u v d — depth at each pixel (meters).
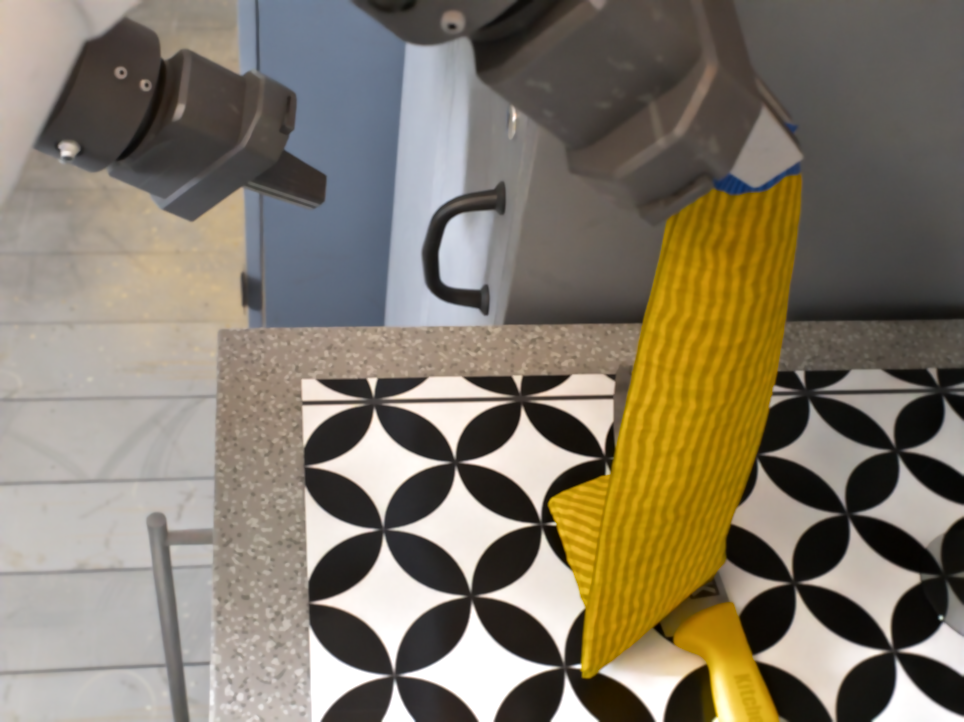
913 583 0.726
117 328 1.977
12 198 2.127
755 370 0.540
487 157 0.893
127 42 0.744
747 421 0.567
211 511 1.791
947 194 0.799
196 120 0.763
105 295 2.017
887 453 0.783
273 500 0.723
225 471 0.732
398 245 1.523
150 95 0.748
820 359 0.829
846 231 0.814
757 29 0.695
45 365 1.920
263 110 0.773
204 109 0.767
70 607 1.680
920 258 0.839
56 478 1.800
